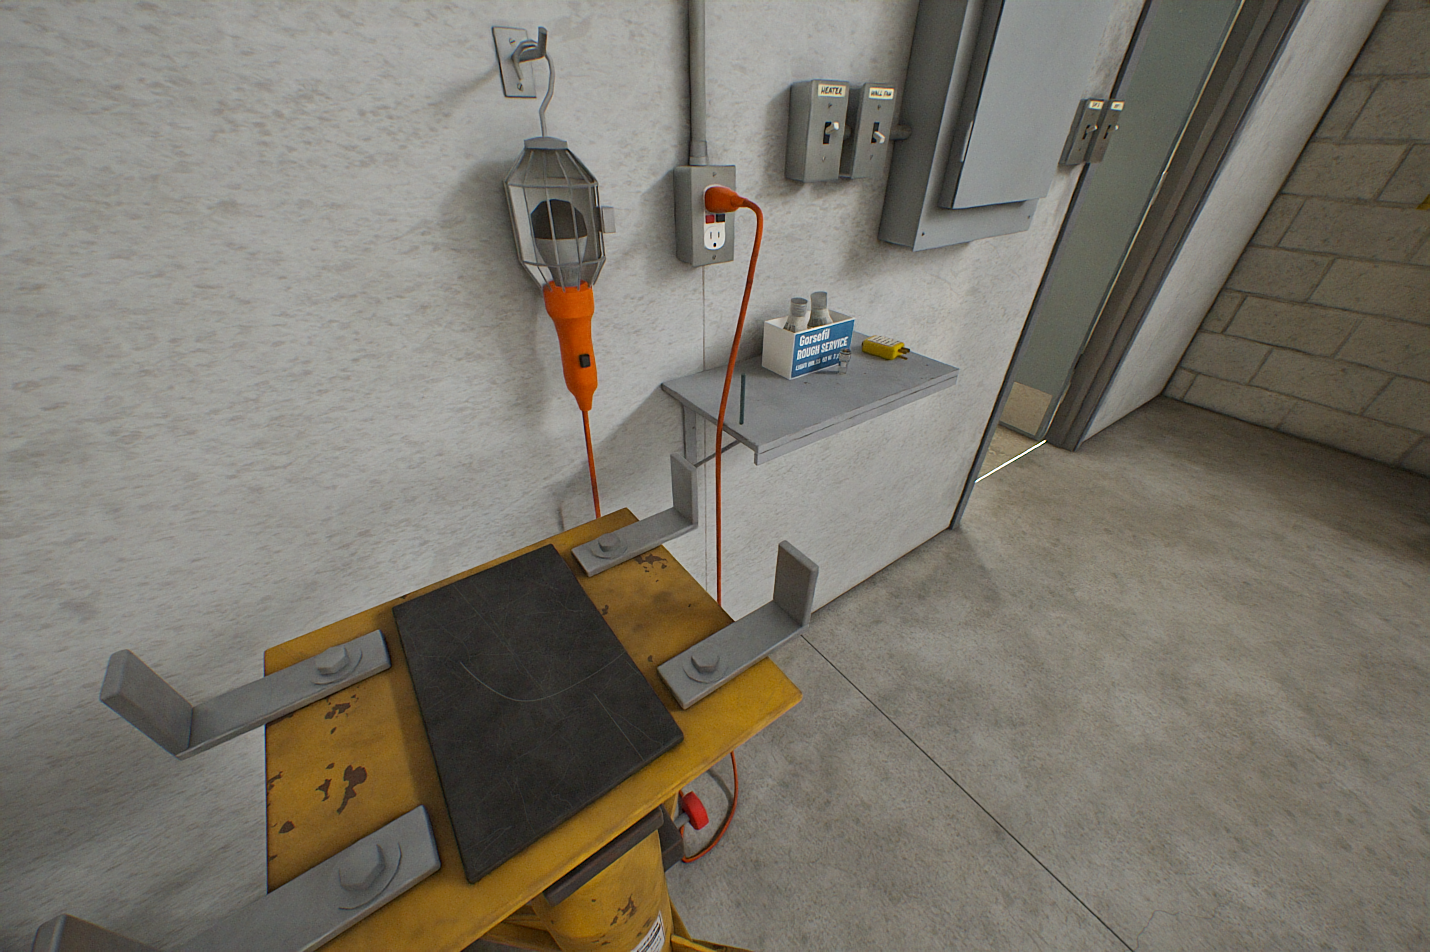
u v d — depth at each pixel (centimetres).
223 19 38.6
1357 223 211.7
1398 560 178.4
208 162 41.7
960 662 143.0
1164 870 103.5
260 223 45.1
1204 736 126.3
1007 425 251.0
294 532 59.1
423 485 65.3
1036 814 111.7
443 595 40.4
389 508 64.2
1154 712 131.3
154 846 68.0
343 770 30.4
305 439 55.2
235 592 58.6
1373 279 213.4
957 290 115.2
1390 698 135.2
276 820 28.2
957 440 155.5
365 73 44.4
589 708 32.8
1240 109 159.5
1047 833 108.7
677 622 39.6
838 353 84.2
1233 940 94.7
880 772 118.6
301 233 47.0
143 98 38.3
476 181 52.8
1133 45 107.3
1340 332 225.5
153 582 53.5
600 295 66.7
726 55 61.2
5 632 48.6
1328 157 211.8
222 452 51.5
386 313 53.9
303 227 46.9
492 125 51.3
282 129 43.2
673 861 65.5
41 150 36.8
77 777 58.4
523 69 50.4
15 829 57.3
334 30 42.1
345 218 48.3
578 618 38.7
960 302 118.4
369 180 48.0
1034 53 75.7
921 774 118.3
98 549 49.6
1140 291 194.9
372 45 43.8
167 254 42.8
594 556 44.3
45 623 50.0
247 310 47.4
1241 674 140.7
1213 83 162.1
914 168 81.8
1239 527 192.3
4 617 48.0
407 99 46.8
